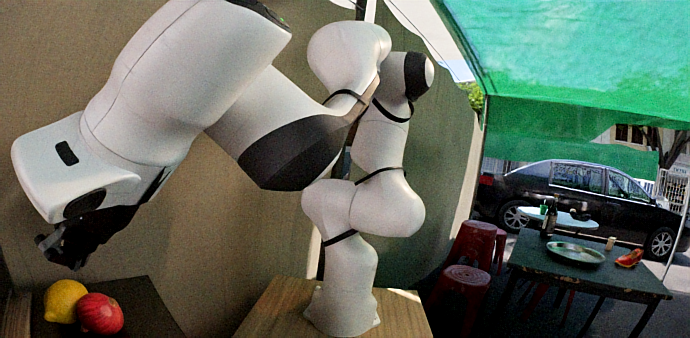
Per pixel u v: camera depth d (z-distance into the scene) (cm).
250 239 71.5
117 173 12.1
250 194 69.1
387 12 97.7
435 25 176.7
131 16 34.5
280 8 60.2
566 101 206.7
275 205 77.7
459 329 131.1
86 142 10.9
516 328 126.2
